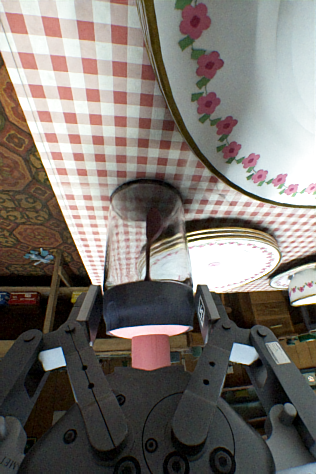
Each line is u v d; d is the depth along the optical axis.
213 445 0.070
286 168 0.142
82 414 0.070
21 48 0.104
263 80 0.099
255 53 0.087
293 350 2.556
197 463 0.065
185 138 0.114
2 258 1.893
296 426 0.079
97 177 0.186
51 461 0.063
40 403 1.951
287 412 0.079
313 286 0.364
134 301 0.137
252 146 0.125
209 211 0.240
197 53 0.083
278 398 0.091
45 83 0.120
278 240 0.312
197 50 0.082
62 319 2.361
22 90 0.121
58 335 0.108
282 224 0.274
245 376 2.341
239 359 0.119
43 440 0.069
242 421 0.077
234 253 0.299
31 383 0.103
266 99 0.106
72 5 0.093
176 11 0.071
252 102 0.104
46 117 0.137
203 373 0.088
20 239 1.645
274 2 0.078
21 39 0.101
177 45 0.080
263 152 0.129
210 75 0.090
